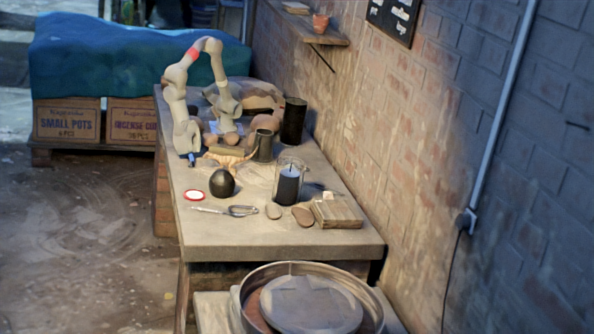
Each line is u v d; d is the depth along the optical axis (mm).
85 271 3187
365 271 2337
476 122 1794
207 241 2118
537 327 1526
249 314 1881
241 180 2565
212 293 2136
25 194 3774
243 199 2421
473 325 1777
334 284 1992
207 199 2380
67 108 4002
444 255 1940
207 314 2034
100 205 3786
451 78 1934
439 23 2007
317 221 2342
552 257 1484
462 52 1881
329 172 2760
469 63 1840
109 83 3986
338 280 2065
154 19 6026
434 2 2043
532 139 1566
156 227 3540
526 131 1589
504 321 1648
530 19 1570
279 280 1968
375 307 1949
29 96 5172
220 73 2783
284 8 3131
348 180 2701
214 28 6180
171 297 3095
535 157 1549
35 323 2797
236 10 6040
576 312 1400
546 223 1506
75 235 3462
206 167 2625
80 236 3460
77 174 4093
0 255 3203
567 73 1456
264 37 4155
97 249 3374
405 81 2222
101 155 4393
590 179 1378
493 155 1714
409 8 2175
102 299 3011
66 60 3856
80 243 3401
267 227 2257
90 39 3966
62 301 2956
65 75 3892
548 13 1519
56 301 2949
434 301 1984
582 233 1394
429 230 2026
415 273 2117
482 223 1756
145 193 3999
